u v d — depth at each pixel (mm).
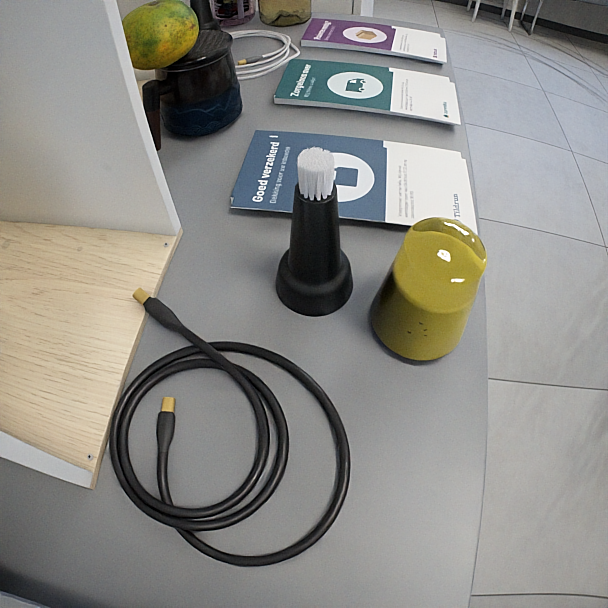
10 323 298
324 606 208
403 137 426
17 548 212
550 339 1162
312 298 298
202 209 369
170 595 207
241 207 352
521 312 1211
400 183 369
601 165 1636
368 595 212
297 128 431
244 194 361
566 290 1255
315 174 225
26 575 204
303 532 234
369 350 299
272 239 351
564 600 766
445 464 256
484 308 317
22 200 327
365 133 428
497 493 935
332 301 304
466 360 294
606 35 2550
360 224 360
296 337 304
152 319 311
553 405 1052
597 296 1244
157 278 321
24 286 318
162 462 247
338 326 309
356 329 308
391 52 532
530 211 1438
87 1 165
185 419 272
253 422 272
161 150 417
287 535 233
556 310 1215
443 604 205
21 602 168
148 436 264
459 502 242
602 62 2369
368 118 443
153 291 315
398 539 231
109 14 173
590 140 1742
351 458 259
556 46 2428
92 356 285
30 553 212
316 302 301
